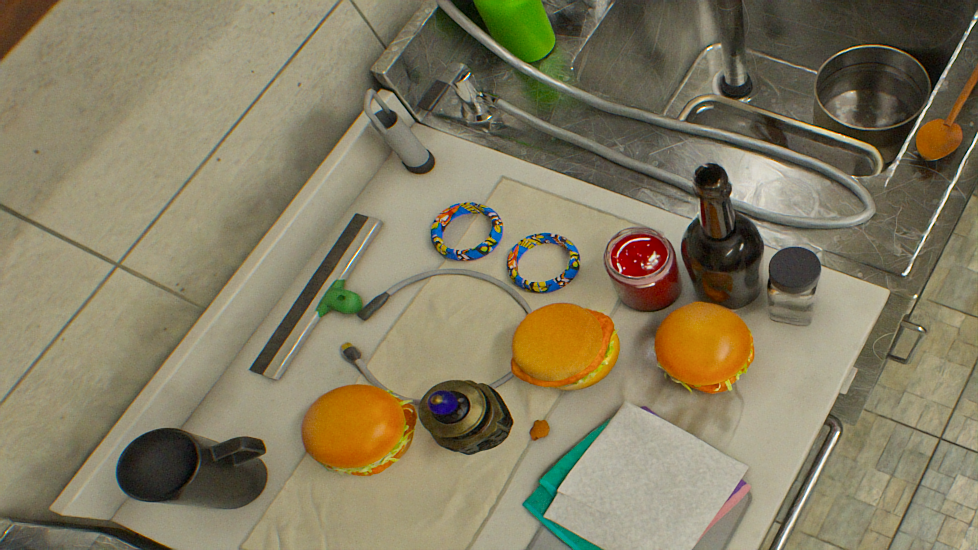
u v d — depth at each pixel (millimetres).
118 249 739
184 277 817
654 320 877
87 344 754
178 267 806
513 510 816
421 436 843
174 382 820
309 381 868
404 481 828
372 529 813
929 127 941
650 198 932
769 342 864
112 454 791
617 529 783
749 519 804
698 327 786
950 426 1705
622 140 964
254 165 832
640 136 965
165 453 772
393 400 797
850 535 1640
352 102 914
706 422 838
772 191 934
